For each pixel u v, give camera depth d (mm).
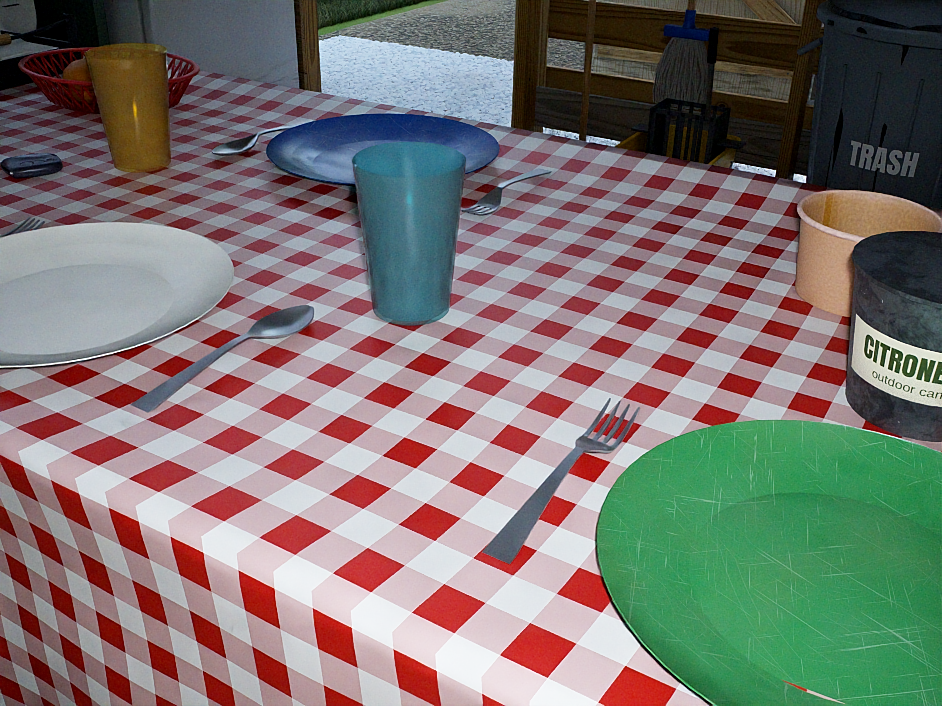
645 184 1032
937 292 576
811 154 2579
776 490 570
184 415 635
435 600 477
